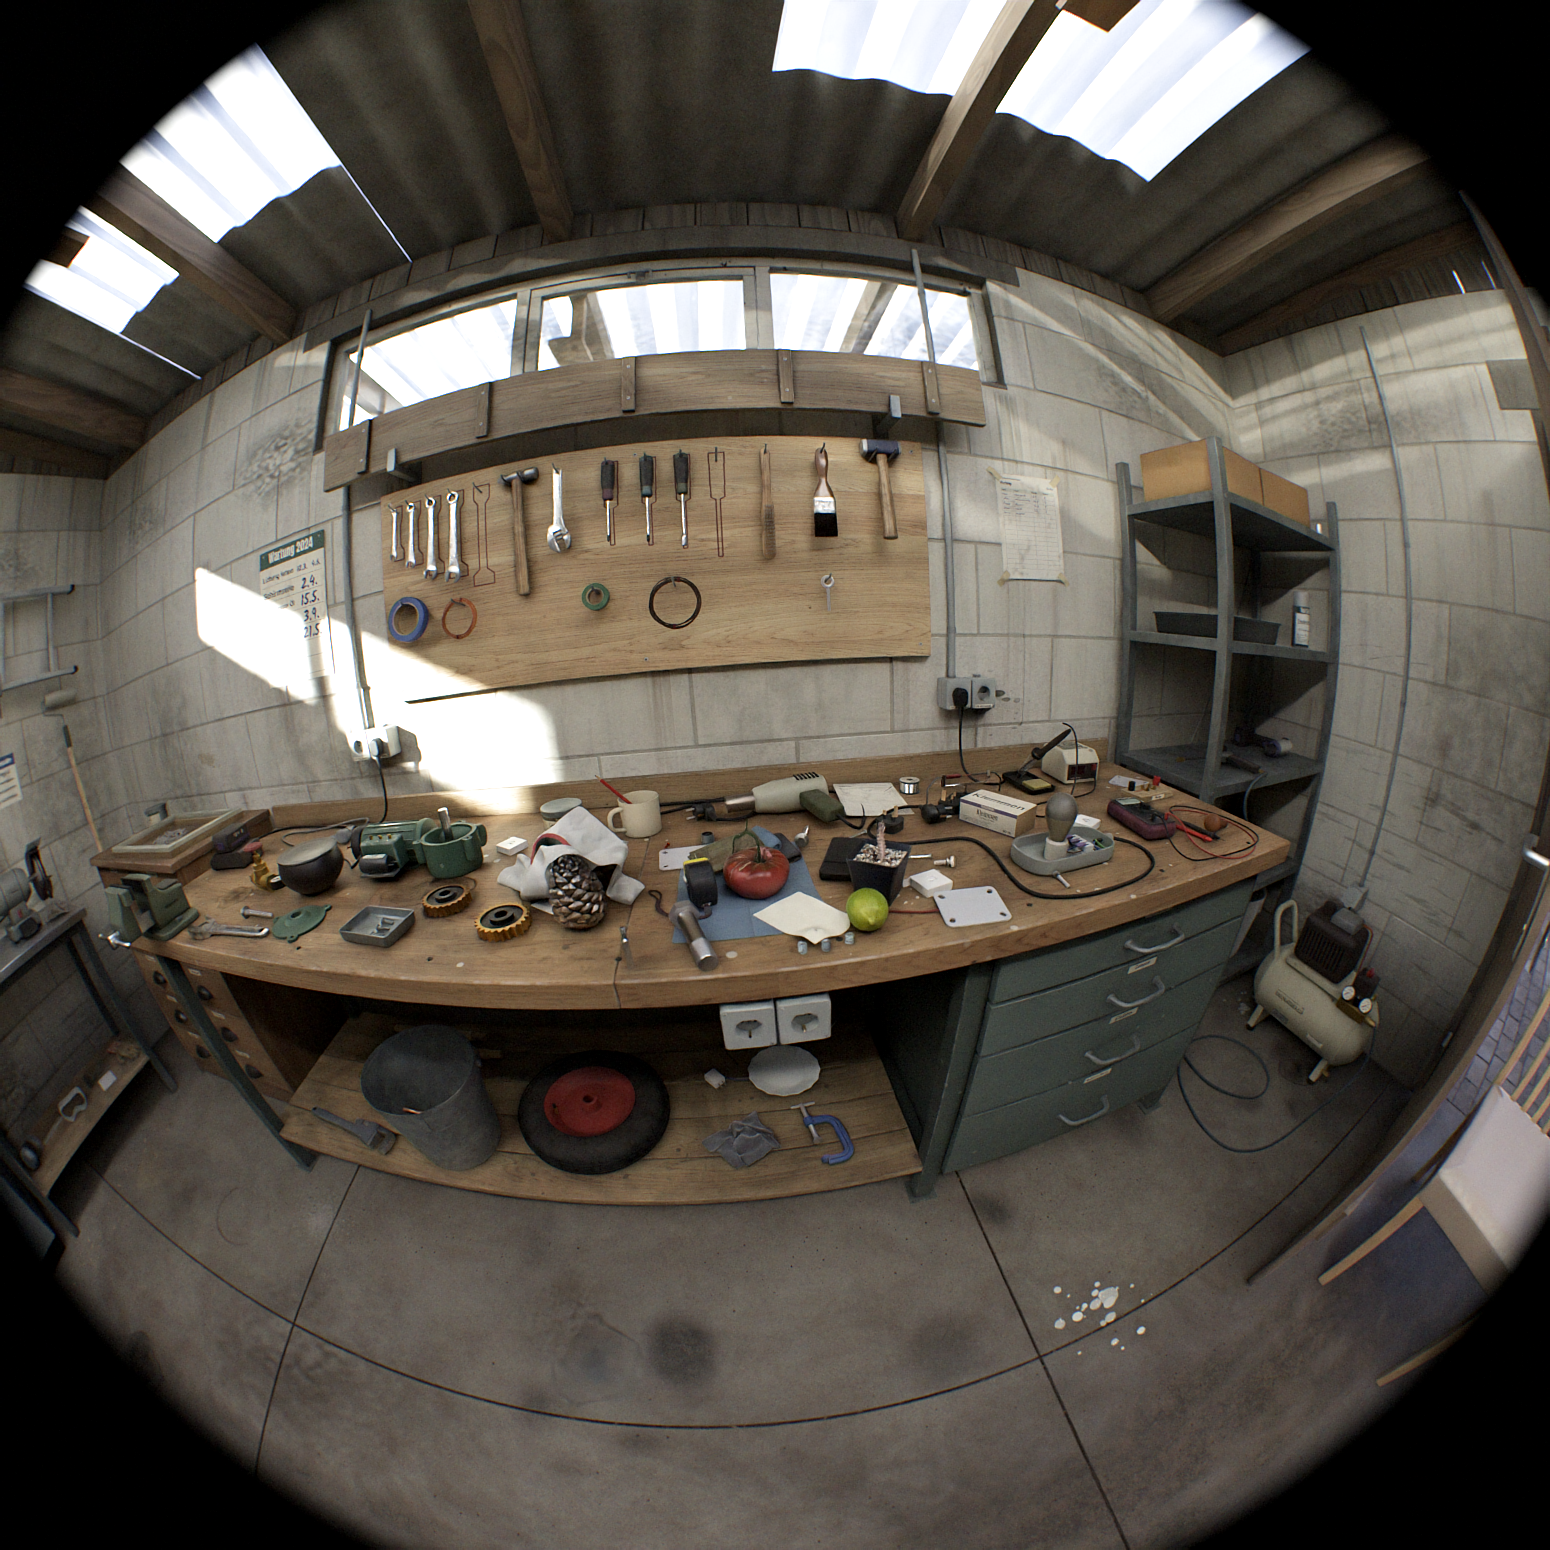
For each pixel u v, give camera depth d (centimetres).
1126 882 69.4
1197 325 103.5
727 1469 26.2
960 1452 25.6
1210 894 73.9
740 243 89.1
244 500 85.2
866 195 82.8
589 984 57.6
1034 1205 82.1
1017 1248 71.8
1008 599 125.3
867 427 109.1
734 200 86.1
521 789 116.9
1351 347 50.9
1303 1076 83.4
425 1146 73.7
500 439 90.8
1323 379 69.3
